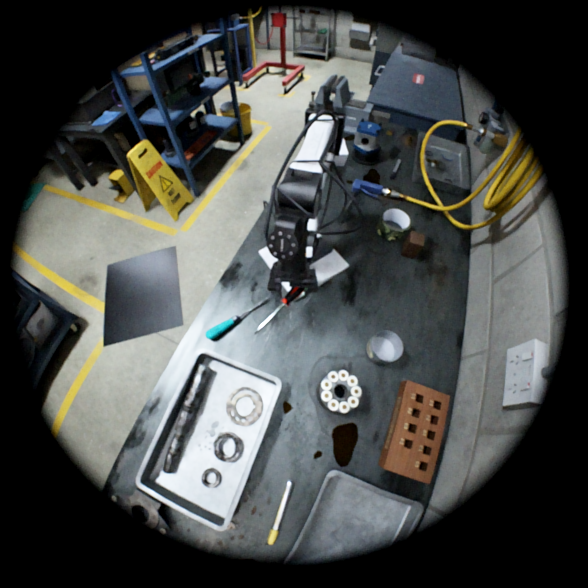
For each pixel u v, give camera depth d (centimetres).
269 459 54.5
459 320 69.2
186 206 214.5
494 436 41.2
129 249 194.2
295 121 275.7
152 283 178.7
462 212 88.9
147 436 56.5
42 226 212.1
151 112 171.5
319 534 46.5
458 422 55.3
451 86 137.6
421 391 56.7
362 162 100.9
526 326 44.7
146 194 200.3
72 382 145.2
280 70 352.5
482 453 42.1
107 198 224.2
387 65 148.9
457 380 63.5
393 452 50.9
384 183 95.9
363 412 58.9
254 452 51.1
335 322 69.8
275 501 50.3
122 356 154.0
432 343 66.4
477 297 68.8
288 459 54.5
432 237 83.3
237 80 333.3
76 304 171.8
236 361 65.2
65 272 185.5
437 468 52.1
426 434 52.2
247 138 260.8
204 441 56.0
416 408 55.0
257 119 279.6
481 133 73.6
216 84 189.4
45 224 213.0
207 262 186.7
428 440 51.6
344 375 55.4
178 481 51.7
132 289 176.7
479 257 75.1
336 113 50.7
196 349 66.8
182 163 187.7
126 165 183.6
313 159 45.8
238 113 224.8
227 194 220.1
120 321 165.1
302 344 67.1
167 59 135.9
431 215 88.0
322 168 45.0
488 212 77.3
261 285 75.6
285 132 264.8
